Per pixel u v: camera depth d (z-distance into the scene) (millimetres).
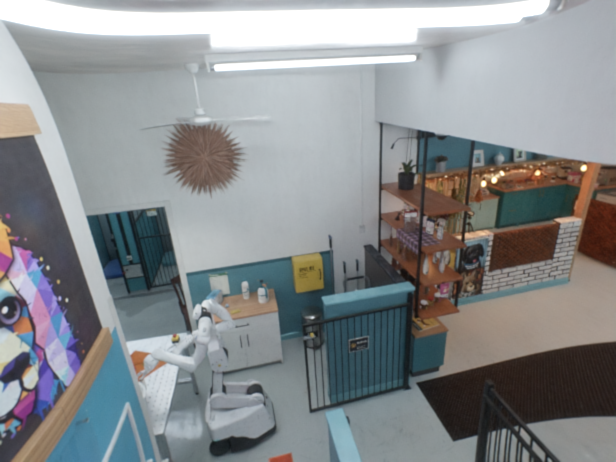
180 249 3996
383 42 2169
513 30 1940
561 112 1718
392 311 3528
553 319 4816
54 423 1104
